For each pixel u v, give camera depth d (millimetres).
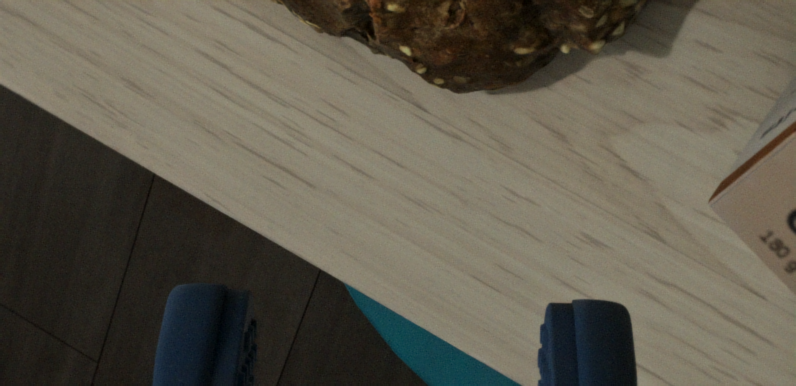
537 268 471
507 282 477
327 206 490
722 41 424
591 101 444
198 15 481
